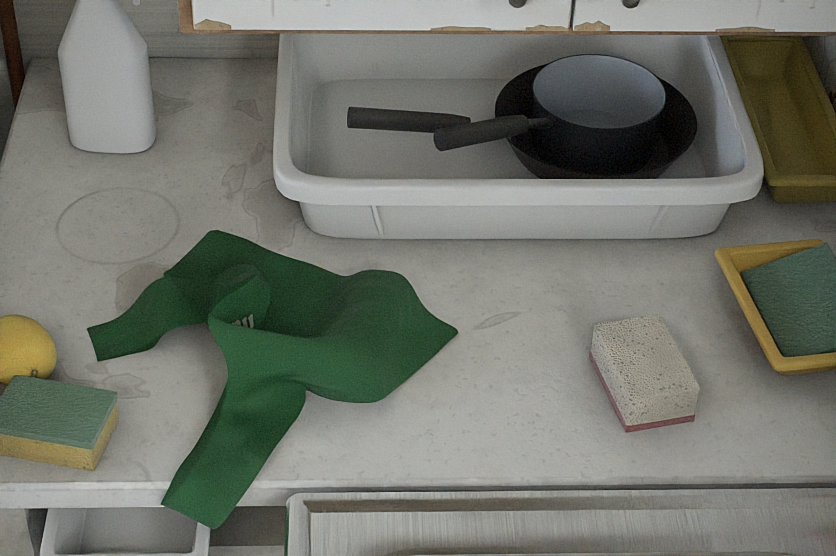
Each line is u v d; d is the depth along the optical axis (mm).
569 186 1381
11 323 1265
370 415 1272
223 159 1541
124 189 1499
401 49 1638
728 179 1395
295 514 1183
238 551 1323
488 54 1645
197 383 1296
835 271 1366
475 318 1368
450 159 1542
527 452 1245
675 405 1256
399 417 1271
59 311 1361
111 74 1478
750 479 1231
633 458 1243
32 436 1204
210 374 1304
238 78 1654
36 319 1352
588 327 1362
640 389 1247
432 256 1432
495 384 1304
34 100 1612
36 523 1308
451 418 1272
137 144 1535
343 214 1417
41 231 1446
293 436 1252
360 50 1636
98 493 1211
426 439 1253
